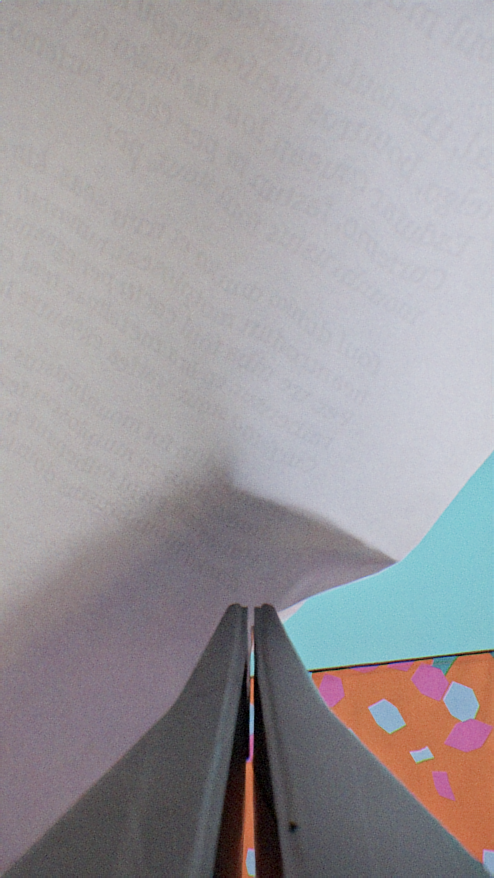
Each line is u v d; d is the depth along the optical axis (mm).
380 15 68
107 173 87
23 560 108
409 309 85
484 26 66
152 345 98
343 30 70
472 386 88
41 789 89
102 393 103
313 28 71
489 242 77
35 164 89
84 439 105
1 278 98
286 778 53
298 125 77
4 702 99
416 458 96
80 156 87
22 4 80
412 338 87
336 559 105
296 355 93
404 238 80
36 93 84
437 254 80
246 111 78
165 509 107
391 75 71
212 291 92
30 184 91
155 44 77
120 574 108
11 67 83
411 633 532
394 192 78
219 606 108
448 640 557
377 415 94
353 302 87
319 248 84
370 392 93
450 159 74
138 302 95
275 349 93
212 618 107
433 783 574
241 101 77
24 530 108
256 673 75
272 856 53
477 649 592
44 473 107
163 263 91
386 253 82
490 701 585
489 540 349
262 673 72
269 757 57
